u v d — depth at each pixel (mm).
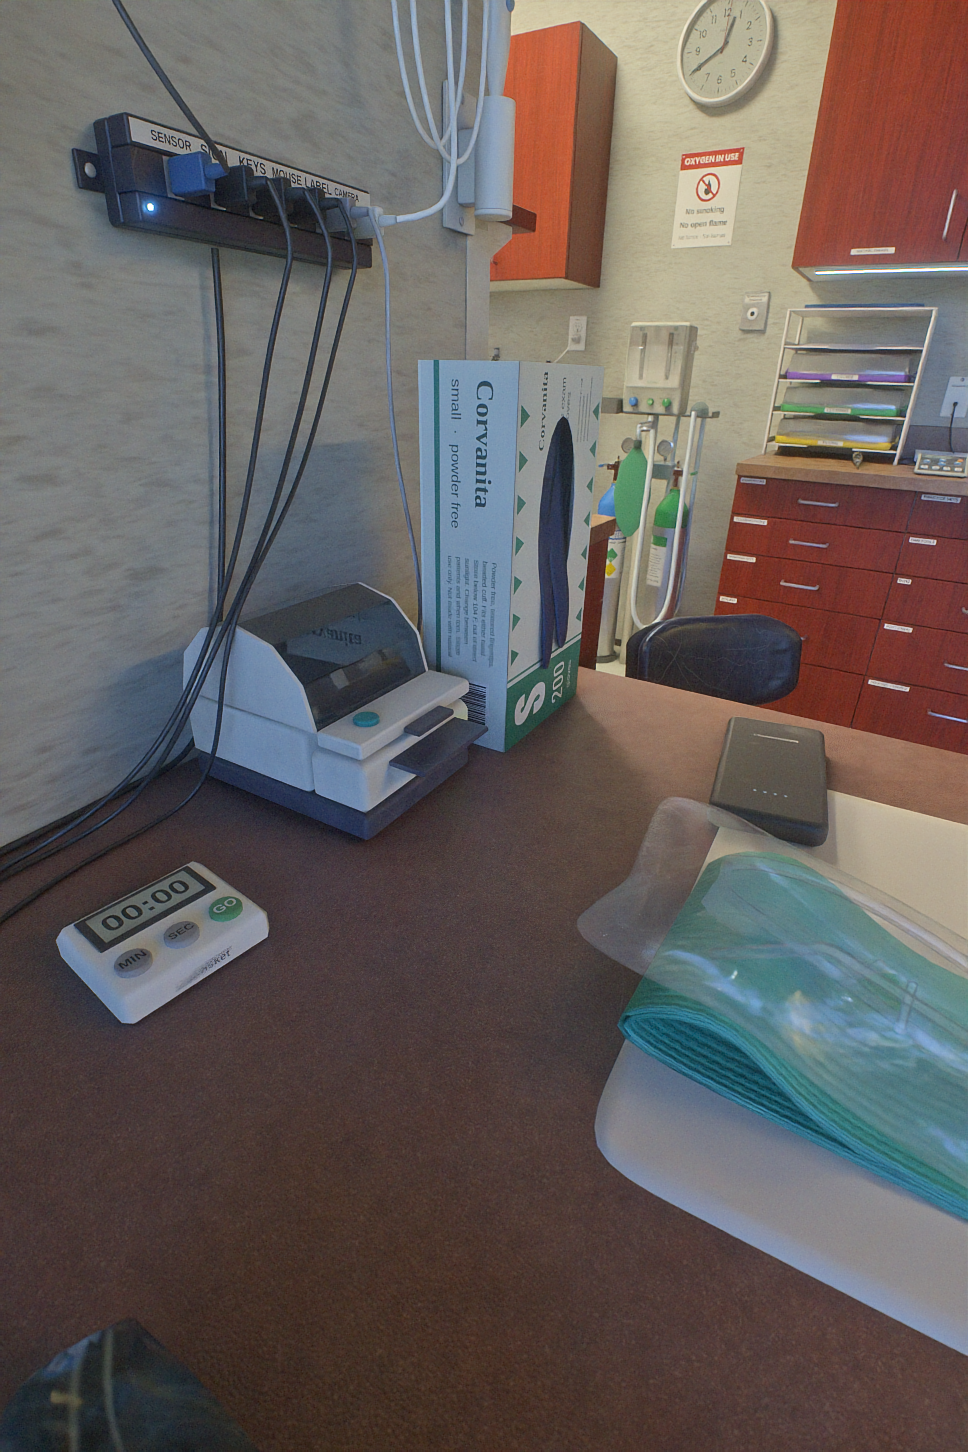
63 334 348
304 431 500
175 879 339
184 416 417
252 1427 176
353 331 516
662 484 2661
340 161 467
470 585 461
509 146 538
